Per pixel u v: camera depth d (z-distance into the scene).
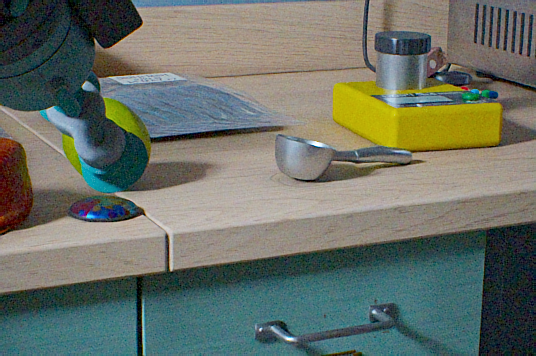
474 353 1.176
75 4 0.535
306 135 1.322
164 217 1.023
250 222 1.021
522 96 1.560
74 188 1.100
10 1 0.485
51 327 0.976
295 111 1.439
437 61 1.531
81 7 0.535
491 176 1.177
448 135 1.265
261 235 1.027
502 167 1.211
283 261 1.056
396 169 1.193
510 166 1.216
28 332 0.968
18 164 0.978
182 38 1.596
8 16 0.487
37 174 1.143
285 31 1.659
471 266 1.148
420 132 1.252
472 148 1.284
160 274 1.007
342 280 1.088
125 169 0.601
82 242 0.959
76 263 0.960
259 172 1.170
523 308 1.998
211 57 1.621
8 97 0.548
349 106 1.333
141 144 0.613
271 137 1.309
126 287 0.996
